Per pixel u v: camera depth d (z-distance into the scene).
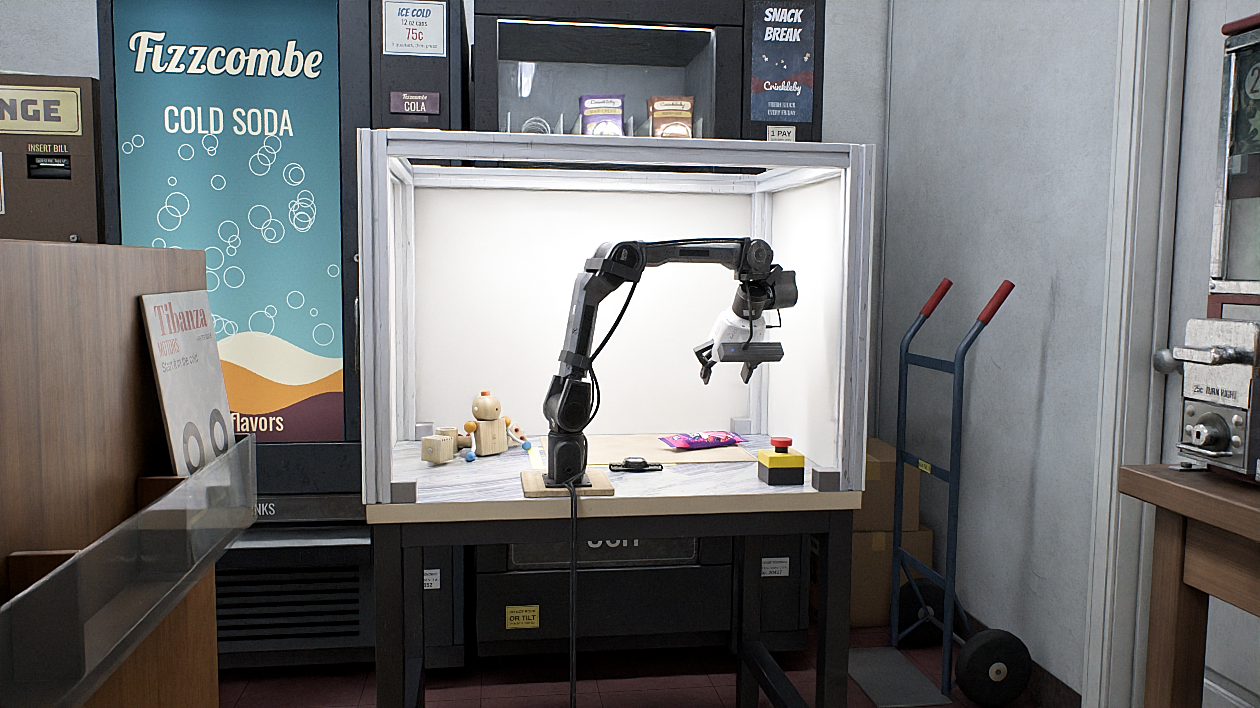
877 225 3.376
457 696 2.422
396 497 1.544
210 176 2.264
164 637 0.993
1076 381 2.256
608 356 2.182
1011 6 2.535
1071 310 2.275
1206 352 0.889
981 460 2.697
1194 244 1.991
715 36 2.402
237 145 2.266
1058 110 2.326
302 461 2.351
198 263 1.110
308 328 2.327
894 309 3.281
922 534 2.918
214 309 2.292
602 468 1.826
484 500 1.568
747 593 2.227
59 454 0.754
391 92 2.296
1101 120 2.161
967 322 2.775
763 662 2.116
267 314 2.310
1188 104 2.007
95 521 0.822
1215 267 0.962
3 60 2.938
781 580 2.554
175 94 2.237
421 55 2.304
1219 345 0.907
